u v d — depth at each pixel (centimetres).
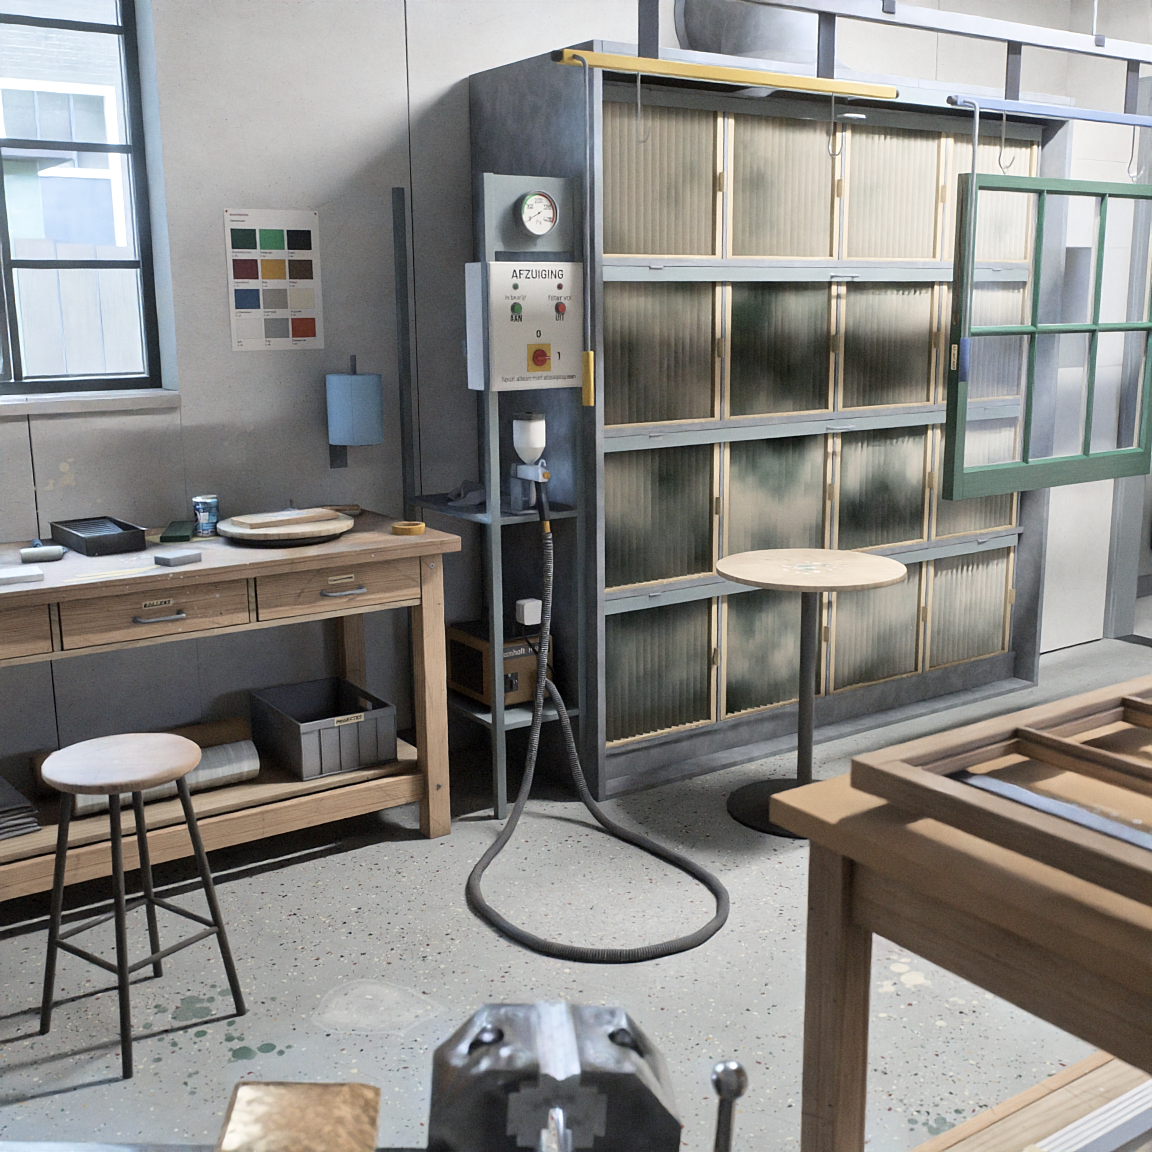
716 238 418.4
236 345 399.4
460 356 443.4
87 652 323.7
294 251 404.8
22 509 372.8
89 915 342.3
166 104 376.9
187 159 382.7
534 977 308.9
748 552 415.4
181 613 333.1
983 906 159.8
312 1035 285.3
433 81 421.8
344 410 401.1
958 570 513.5
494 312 371.6
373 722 384.2
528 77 398.6
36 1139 250.6
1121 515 595.8
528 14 436.9
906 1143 247.0
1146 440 462.1
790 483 454.7
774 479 451.7
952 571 512.0
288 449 414.4
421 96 420.3
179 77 377.7
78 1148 183.3
